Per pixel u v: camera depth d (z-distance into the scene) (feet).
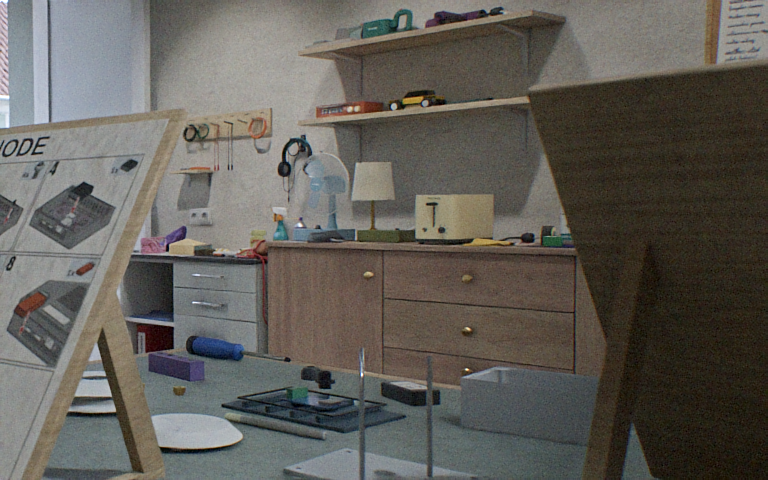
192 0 16.198
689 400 2.146
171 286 16.511
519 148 12.019
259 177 15.206
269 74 14.980
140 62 16.231
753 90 1.693
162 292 16.378
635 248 1.997
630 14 11.031
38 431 2.029
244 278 13.643
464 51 12.523
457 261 11.160
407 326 11.686
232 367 4.076
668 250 1.970
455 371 11.237
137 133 2.342
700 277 1.958
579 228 2.079
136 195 2.223
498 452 2.675
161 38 16.805
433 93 12.612
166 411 3.213
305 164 14.182
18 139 2.677
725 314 1.969
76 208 2.344
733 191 1.815
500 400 2.896
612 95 1.862
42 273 2.298
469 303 11.070
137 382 2.358
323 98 14.217
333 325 12.511
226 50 15.648
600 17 11.269
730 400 2.077
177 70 16.529
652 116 1.834
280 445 2.750
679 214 1.910
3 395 2.160
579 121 1.938
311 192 14.442
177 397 3.446
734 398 2.068
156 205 17.058
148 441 2.392
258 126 15.118
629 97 1.843
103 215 2.262
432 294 11.417
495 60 12.216
